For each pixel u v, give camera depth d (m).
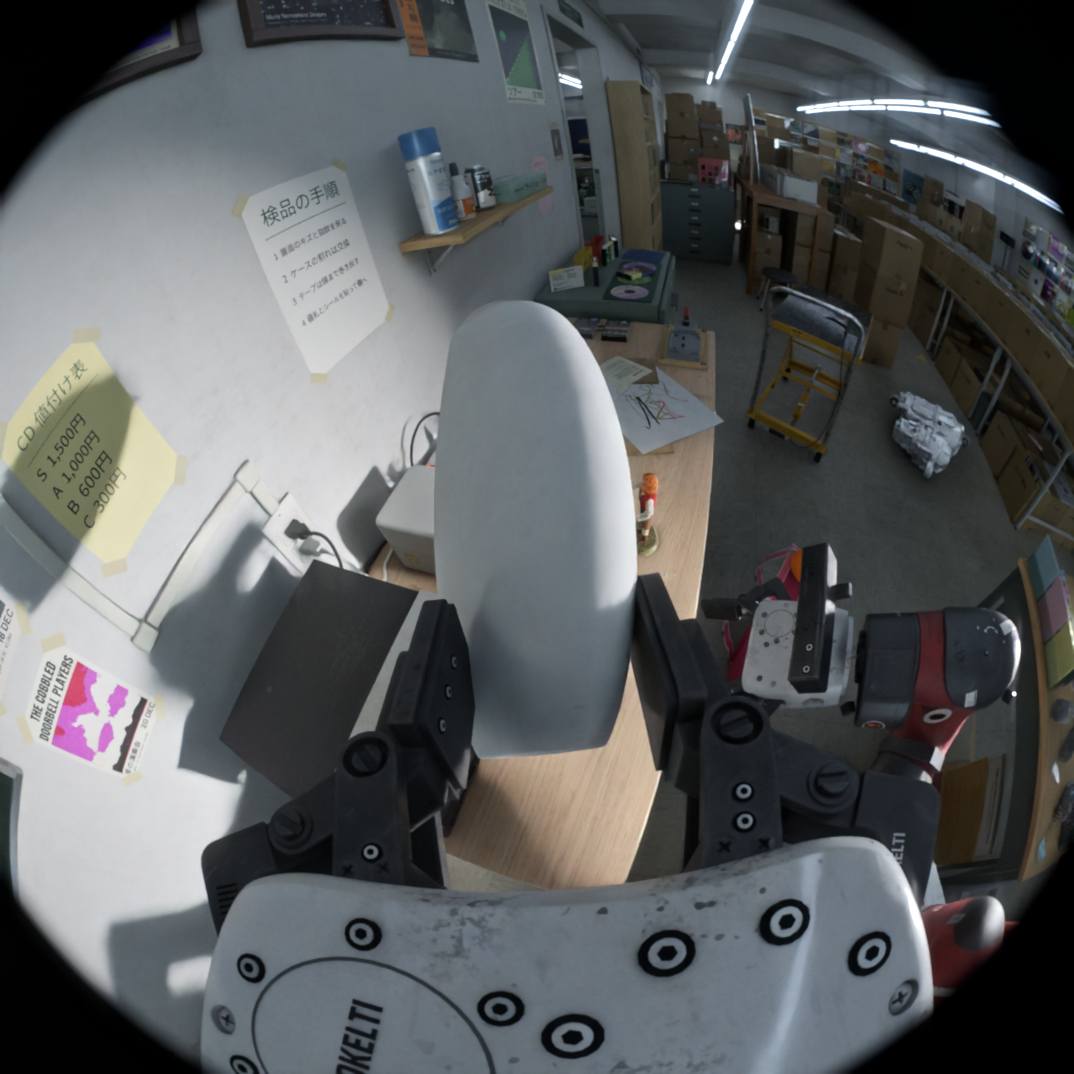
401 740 0.073
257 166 0.302
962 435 1.442
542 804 0.464
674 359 0.947
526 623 0.094
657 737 0.080
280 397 0.488
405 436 0.781
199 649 0.420
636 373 0.932
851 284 2.721
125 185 0.159
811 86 1.755
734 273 3.280
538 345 0.123
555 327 0.130
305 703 0.389
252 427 0.457
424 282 0.708
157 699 0.352
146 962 0.167
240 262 0.355
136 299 0.248
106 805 0.243
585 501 0.094
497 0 0.431
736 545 1.592
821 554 0.297
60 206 0.097
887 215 2.354
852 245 2.403
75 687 0.239
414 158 0.475
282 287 0.429
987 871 0.288
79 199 0.115
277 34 0.156
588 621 0.087
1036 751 0.275
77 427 0.228
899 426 1.644
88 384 0.228
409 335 0.715
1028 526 1.194
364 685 0.395
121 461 0.290
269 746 0.362
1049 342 0.674
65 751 0.206
